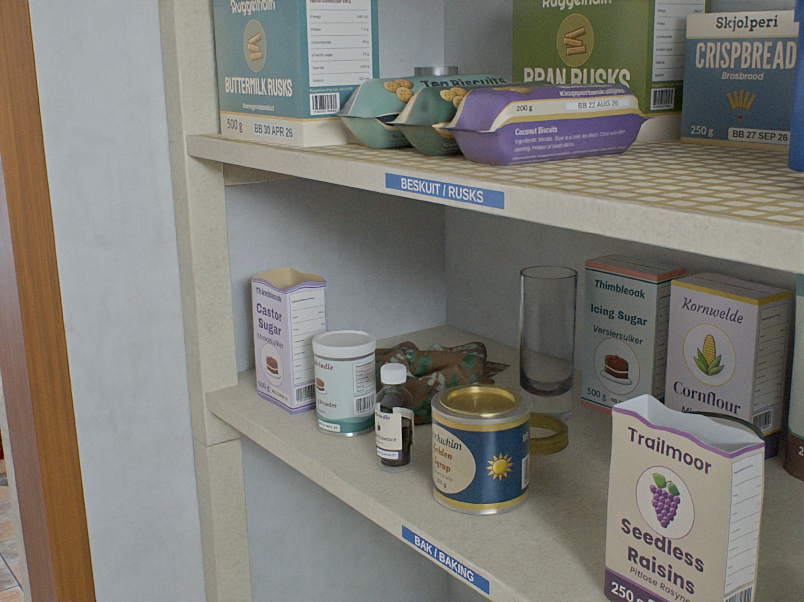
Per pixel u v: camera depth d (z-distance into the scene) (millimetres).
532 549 763
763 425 902
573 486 869
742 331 876
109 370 1101
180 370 1154
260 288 1061
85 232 1053
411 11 1248
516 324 1263
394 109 837
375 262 1294
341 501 1341
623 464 656
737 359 886
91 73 1023
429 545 787
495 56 1211
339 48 901
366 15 910
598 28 909
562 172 694
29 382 1050
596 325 1028
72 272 1053
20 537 1234
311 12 876
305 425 1022
